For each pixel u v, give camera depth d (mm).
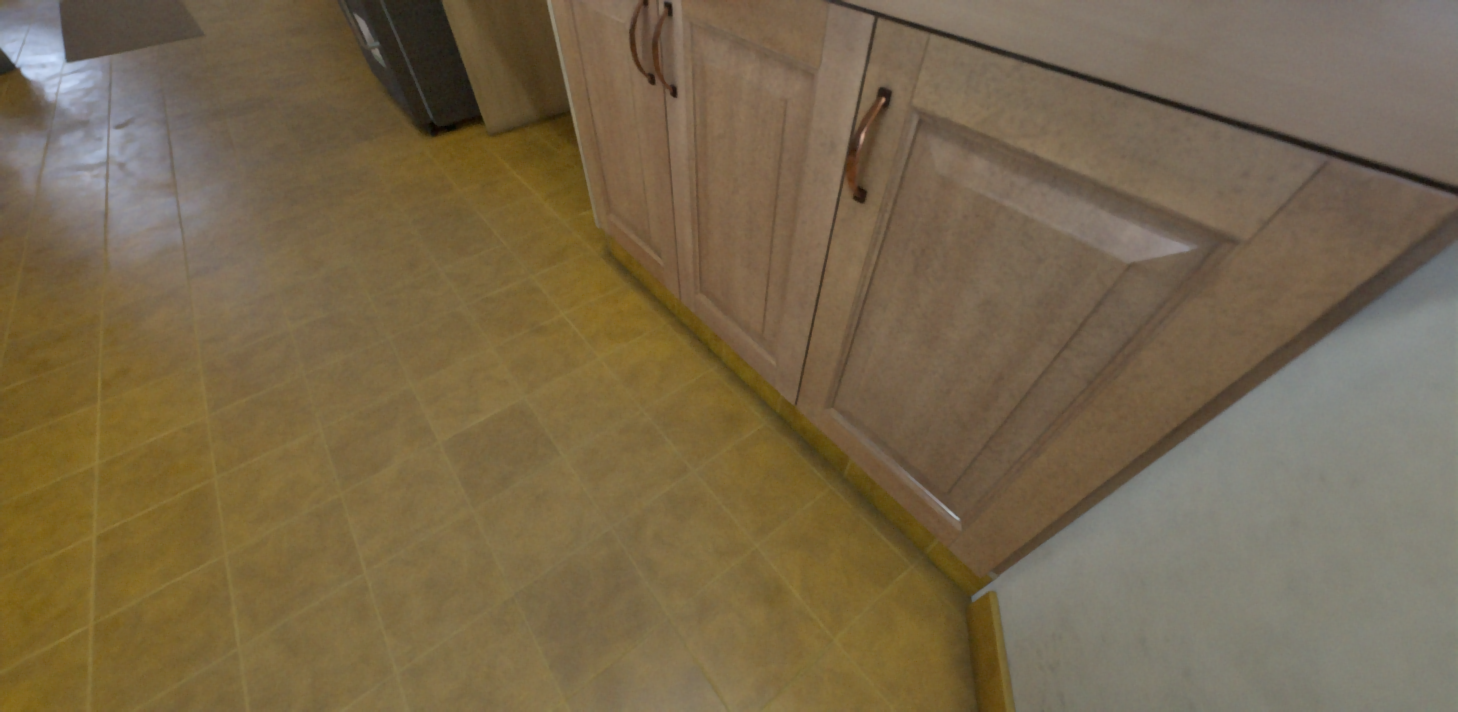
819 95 588
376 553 930
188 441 1093
